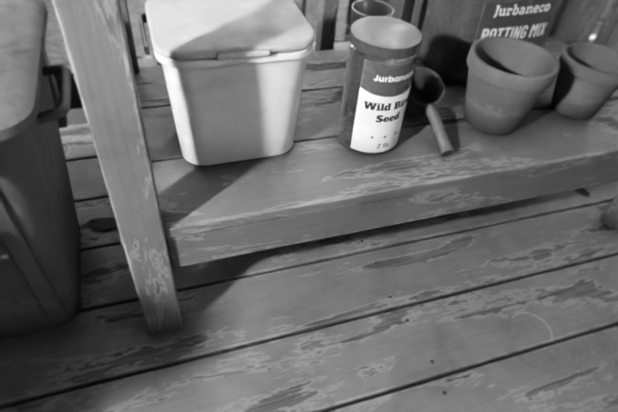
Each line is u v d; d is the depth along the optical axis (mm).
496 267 991
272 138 773
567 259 1021
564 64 906
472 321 896
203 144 739
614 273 1005
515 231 1067
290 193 745
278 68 682
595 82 877
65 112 640
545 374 833
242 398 763
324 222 778
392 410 768
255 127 746
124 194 605
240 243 750
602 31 1199
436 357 839
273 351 823
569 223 1099
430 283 949
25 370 766
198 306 872
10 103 526
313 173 782
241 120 728
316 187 760
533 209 1123
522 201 1139
